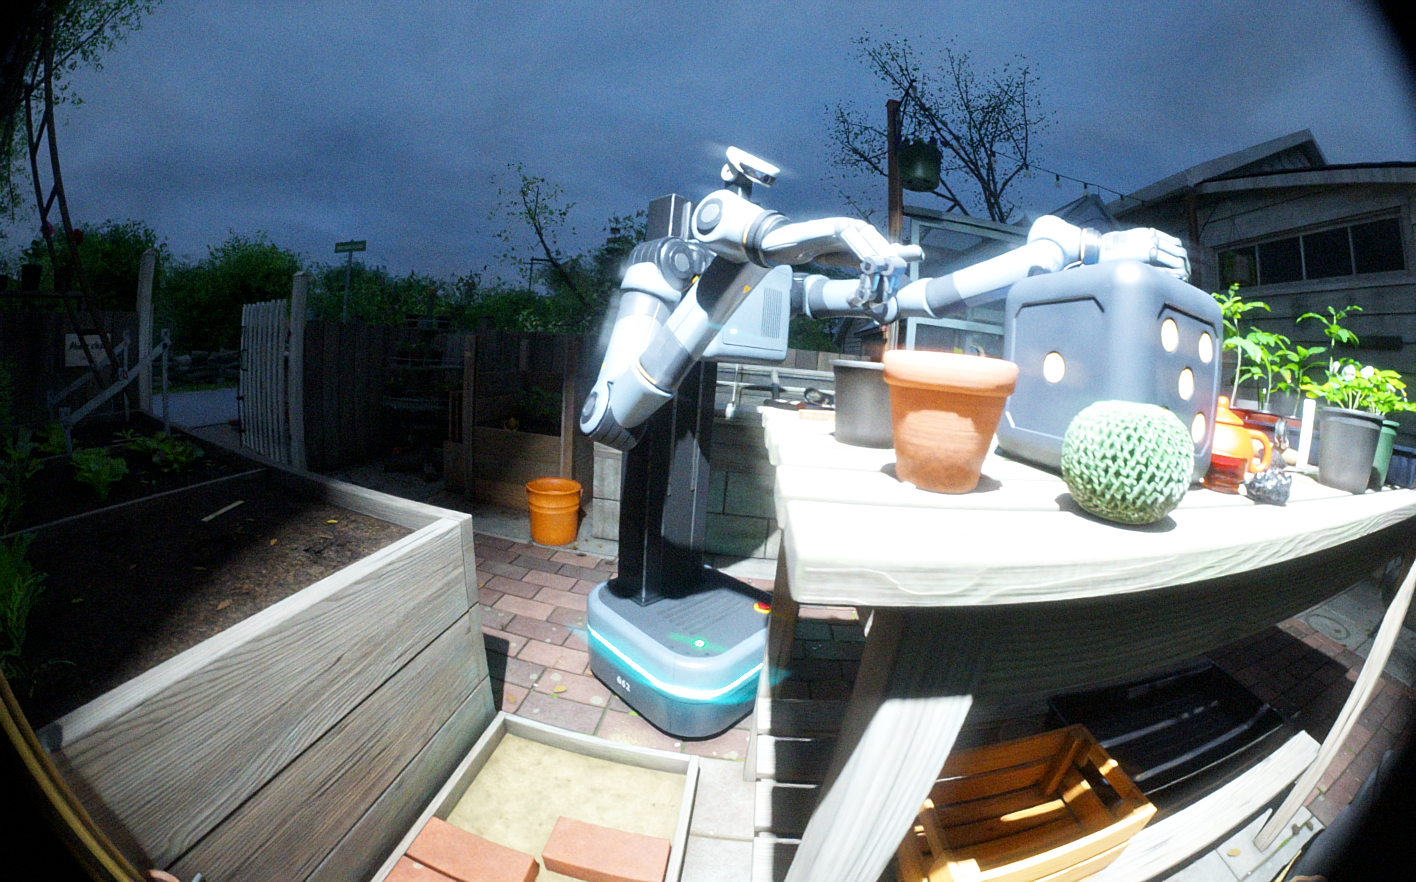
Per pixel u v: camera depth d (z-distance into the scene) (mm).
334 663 394
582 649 1188
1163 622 150
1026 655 160
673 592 1117
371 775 405
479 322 3087
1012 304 312
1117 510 151
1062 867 225
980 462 210
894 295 423
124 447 556
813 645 1295
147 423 892
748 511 1941
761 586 1695
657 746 845
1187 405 197
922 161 1576
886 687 157
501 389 2547
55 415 512
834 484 227
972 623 149
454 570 688
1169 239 418
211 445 814
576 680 1045
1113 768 311
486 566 1596
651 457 1023
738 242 492
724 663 852
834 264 463
